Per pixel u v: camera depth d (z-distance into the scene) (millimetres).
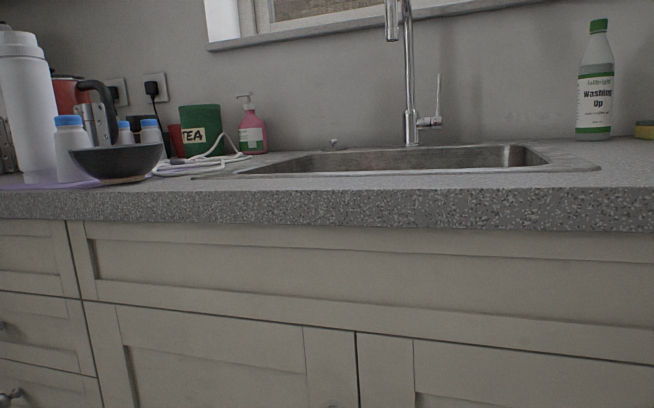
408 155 879
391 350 477
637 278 382
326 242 477
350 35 990
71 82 915
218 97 1150
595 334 398
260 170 722
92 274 625
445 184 399
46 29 1313
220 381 592
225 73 1127
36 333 718
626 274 385
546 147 670
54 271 666
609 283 391
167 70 1189
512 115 906
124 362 643
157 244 578
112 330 636
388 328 473
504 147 810
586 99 749
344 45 1000
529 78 880
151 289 589
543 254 399
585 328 400
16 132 655
